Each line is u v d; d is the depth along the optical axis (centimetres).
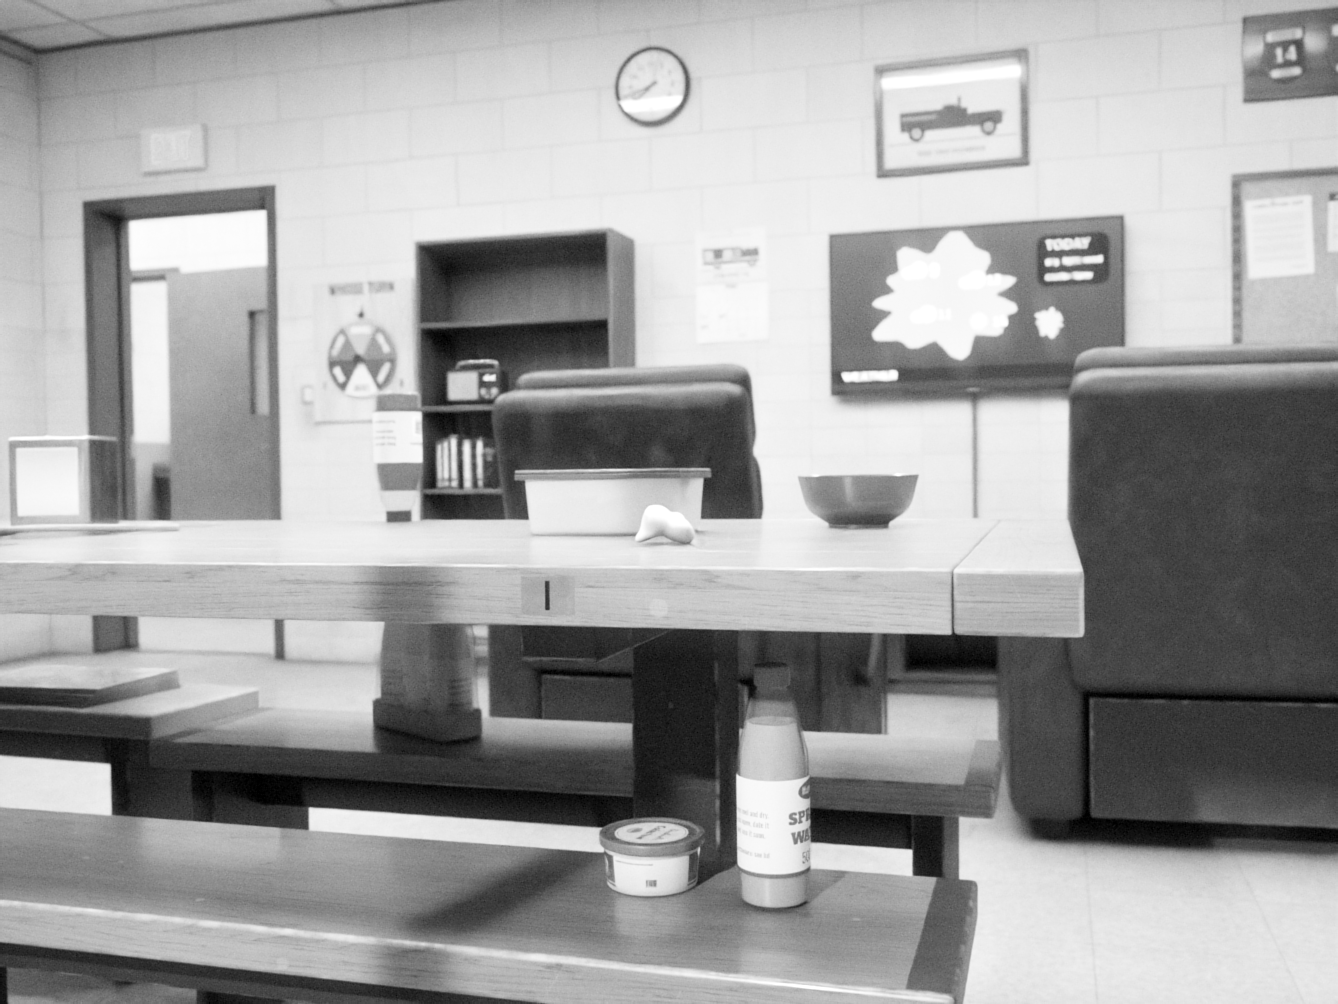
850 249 502.8
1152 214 478.2
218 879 122.4
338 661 579.2
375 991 120.4
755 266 521.2
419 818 312.2
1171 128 475.6
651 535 126.2
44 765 375.8
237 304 779.2
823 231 513.3
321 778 194.1
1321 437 253.2
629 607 99.0
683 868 116.4
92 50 610.3
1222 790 273.1
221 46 590.2
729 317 524.6
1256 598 264.1
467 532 159.7
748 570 96.2
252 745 183.5
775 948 102.8
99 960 129.2
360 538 148.0
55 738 230.3
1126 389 259.0
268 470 773.7
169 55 598.3
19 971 218.2
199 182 595.2
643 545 126.0
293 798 195.6
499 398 306.4
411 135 564.0
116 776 212.0
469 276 555.1
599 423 295.6
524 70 548.1
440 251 546.7
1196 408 256.6
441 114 559.6
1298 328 463.8
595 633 107.3
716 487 289.4
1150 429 259.6
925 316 495.2
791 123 516.1
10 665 580.6
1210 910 240.2
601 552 115.8
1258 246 466.7
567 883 119.8
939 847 157.2
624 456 295.6
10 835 138.6
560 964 101.5
